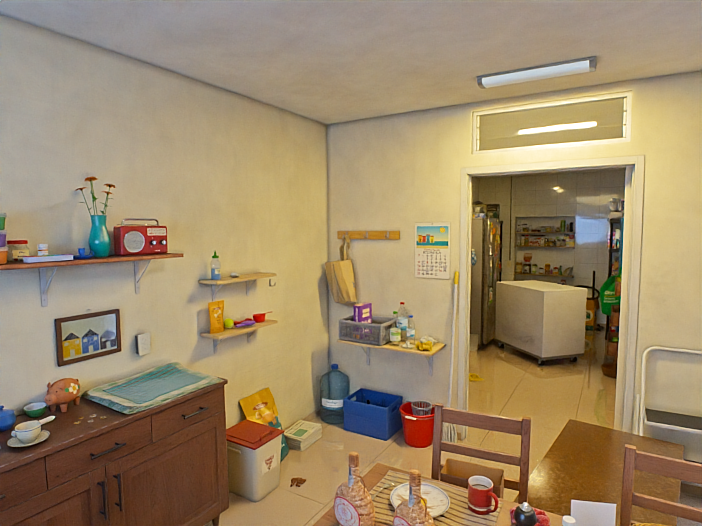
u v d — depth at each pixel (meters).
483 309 6.005
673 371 2.736
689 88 2.591
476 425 1.879
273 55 2.350
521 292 5.603
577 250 7.511
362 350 3.923
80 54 2.122
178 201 2.645
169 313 2.620
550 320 5.245
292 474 3.029
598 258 7.353
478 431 3.649
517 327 5.698
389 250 3.715
